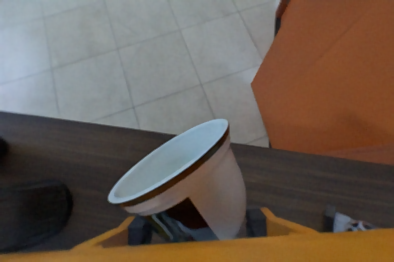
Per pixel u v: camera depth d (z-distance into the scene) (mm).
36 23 1582
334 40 573
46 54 1500
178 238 81
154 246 63
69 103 1387
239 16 1578
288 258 52
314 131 774
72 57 1490
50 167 243
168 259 54
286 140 1038
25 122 260
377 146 468
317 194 231
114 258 57
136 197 66
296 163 241
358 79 524
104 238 83
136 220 103
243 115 1348
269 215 98
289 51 816
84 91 1411
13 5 1635
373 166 239
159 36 1534
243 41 1512
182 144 141
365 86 509
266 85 1128
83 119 1353
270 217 96
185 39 1524
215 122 117
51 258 58
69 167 243
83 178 239
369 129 527
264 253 54
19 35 1552
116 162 244
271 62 1000
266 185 234
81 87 1420
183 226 77
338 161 241
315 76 692
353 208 226
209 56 1479
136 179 117
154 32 1545
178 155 139
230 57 1475
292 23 752
